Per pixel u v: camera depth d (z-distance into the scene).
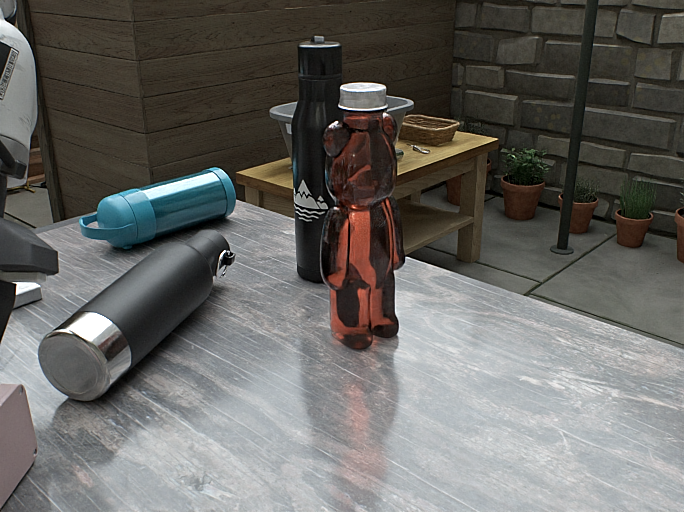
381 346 0.693
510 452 0.547
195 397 0.616
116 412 0.597
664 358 0.670
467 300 0.782
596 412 0.593
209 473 0.527
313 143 0.757
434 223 2.734
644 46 2.980
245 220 1.017
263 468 0.532
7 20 0.699
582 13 3.101
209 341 0.704
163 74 2.358
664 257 2.924
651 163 3.093
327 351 0.685
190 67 2.429
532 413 0.592
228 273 0.851
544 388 0.626
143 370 0.656
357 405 0.604
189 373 0.651
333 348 0.690
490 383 0.633
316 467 0.532
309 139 0.757
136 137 2.407
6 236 0.433
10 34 0.460
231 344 0.698
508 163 3.346
